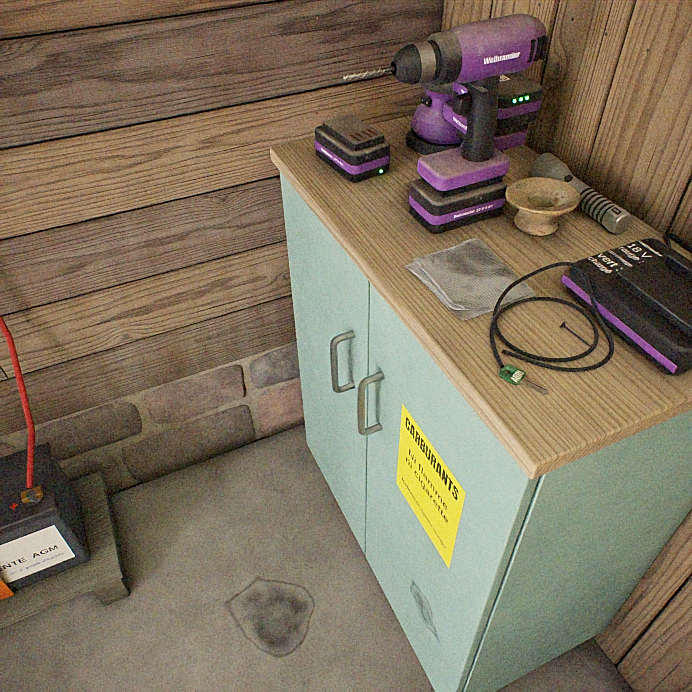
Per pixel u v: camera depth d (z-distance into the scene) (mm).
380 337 843
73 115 969
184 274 1245
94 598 1386
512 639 967
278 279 1359
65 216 1065
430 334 679
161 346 1339
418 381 766
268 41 1023
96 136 1004
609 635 1244
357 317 906
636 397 607
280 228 1273
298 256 1103
